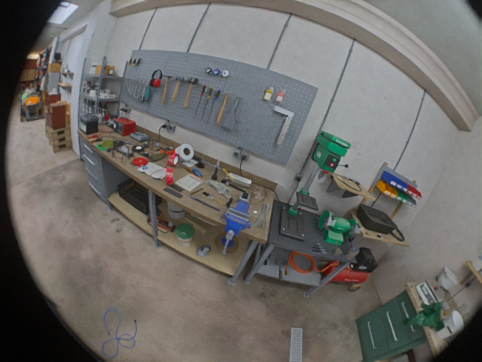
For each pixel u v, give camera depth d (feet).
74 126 4.367
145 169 3.228
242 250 4.760
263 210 3.680
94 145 2.861
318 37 3.376
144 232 4.182
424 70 2.444
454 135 3.280
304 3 2.522
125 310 1.629
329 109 3.976
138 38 3.776
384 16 2.049
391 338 1.427
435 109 3.256
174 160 4.032
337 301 3.998
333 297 4.174
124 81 4.313
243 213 2.635
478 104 1.673
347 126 4.108
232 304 3.259
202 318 2.530
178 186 3.280
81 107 4.114
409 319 1.371
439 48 1.659
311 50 3.552
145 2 2.687
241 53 3.824
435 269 2.471
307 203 3.473
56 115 3.235
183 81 4.125
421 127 3.609
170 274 3.359
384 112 3.763
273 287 4.245
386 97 3.602
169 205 4.586
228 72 3.919
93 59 3.190
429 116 3.407
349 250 3.293
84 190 3.768
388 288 4.029
